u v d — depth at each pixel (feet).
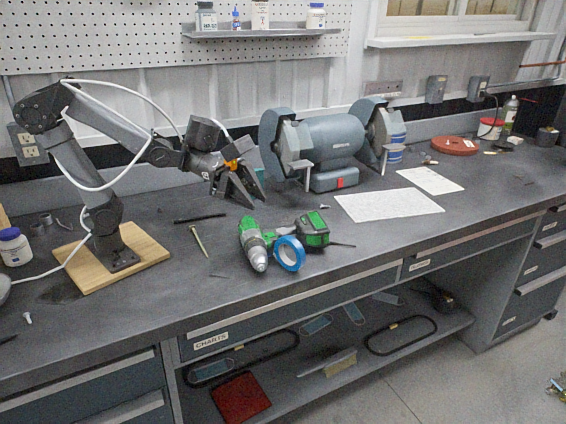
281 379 4.905
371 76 5.158
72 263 3.087
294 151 3.863
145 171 4.186
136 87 3.884
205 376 4.917
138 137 2.747
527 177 4.871
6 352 2.391
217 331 3.031
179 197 4.210
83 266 3.057
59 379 2.476
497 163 5.259
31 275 3.027
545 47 6.569
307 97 4.853
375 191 4.438
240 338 3.193
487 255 5.519
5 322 2.602
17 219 3.745
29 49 3.255
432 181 4.699
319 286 3.185
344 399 5.381
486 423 5.129
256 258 3.023
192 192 4.320
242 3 3.873
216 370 4.992
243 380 4.844
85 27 3.365
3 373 2.262
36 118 2.507
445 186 4.584
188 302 2.801
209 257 3.277
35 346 2.434
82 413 2.770
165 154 2.840
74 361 2.402
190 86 4.118
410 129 5.776
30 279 2.963
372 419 5.139
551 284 5.934
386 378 5.689
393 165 5.124
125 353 2.560
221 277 3.052
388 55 5.140
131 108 3.953
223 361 5.120
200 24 3.571
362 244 3.495
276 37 4.191
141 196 4.211
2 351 2.397
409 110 5.709
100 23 3.402
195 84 4.142
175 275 3.062
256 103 4.558
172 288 2.928
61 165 2.716
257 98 4.538
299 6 4.156
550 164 5.265
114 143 4.030
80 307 2.736
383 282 3.797
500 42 6.012
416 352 6.114
